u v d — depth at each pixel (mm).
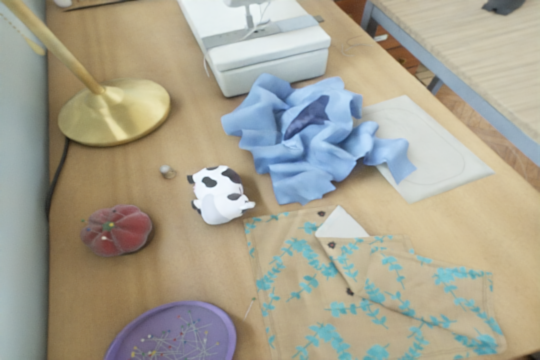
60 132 457
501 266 311
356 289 300
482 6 584
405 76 478
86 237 315
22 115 433
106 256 316
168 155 419
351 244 327
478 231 333
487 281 303
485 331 268
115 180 401
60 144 443
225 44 418
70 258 345
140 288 321
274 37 418
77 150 435
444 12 591
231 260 332
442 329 282
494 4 566
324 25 568
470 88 500
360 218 350
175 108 470
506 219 339
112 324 303
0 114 390
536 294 295
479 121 1326
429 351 274
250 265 328
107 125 421
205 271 327
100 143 423
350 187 374
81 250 349
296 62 435
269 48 405
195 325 286
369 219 349
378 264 308
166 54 549
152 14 627
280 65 431
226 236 348
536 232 329
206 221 325
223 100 473
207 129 441
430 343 277
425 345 276
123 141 426
